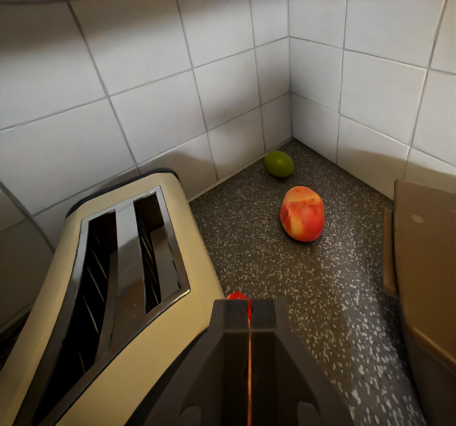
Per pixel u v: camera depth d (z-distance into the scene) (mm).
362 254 471
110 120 452
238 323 103
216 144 610
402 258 290
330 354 382
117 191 410
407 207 339
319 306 415
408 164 495
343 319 404
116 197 400
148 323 265
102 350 323
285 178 639
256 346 100
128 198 430
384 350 387
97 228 380
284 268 463
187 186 600
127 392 243
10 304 475
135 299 281
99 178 474
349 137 590
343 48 520
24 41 358
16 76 366
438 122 424
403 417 362
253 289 440
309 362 91
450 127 413
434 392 305
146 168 523
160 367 245
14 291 470
